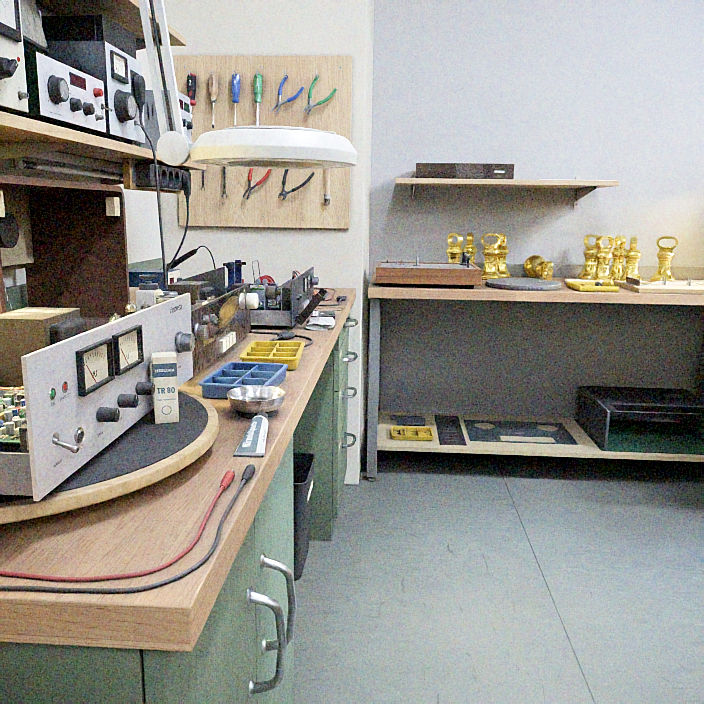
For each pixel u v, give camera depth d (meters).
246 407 0.919
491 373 3.263
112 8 1.657
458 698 1.541
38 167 1.421
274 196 2.497
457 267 2.677
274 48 2.413
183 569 0.540
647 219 3.071
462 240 2.902
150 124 1.813
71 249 1.553
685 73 2.938
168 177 1.792
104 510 0.643
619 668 1.652
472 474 2.866
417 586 2.000
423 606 1.899
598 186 2.818
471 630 1.793
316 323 1.637
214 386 1.016
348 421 2.679
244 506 0.666
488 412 3.303
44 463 0.558
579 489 2.726
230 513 0.641
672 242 3.085
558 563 2.145
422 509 2.520
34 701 0.524
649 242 3.091
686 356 3.186
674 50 2.922
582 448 2.791
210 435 0.756
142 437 0.737
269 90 2.422
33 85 1.116
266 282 2.199
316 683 1.583
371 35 2.771
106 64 1.371
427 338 3.248
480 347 3.240
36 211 1.540
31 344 0.844
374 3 2.961
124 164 1.631
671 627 1.820
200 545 0.579
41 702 0.524
